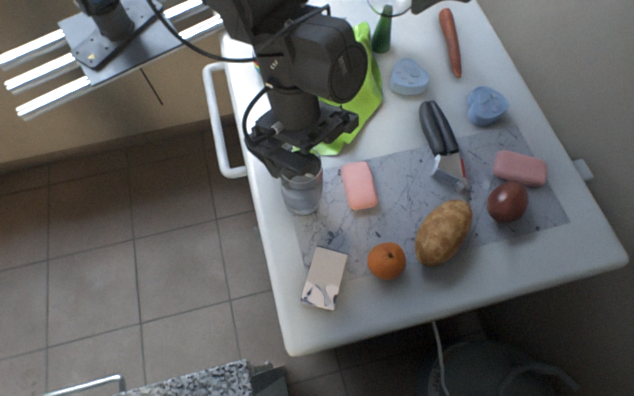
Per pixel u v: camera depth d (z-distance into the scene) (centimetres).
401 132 70.1
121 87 135.8
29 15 104.1
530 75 85.1
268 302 141.2
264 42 36.9
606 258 60.7
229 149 166.6
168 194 158.5
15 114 134.7
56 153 158.8
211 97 76.1
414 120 71.1
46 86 127.1
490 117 68.3
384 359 133.4
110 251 149.2
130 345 135.8
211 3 35.5
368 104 70.2
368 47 69.6
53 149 156.9
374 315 57.6
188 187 159.7
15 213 155.7
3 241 151.1
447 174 63.9
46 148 155.2
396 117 71.3
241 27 33.6
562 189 65.4
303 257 61.1
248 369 54.2
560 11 73.4
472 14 81.3
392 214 63.8
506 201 58.5
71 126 147.3
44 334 137.5
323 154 68.0
